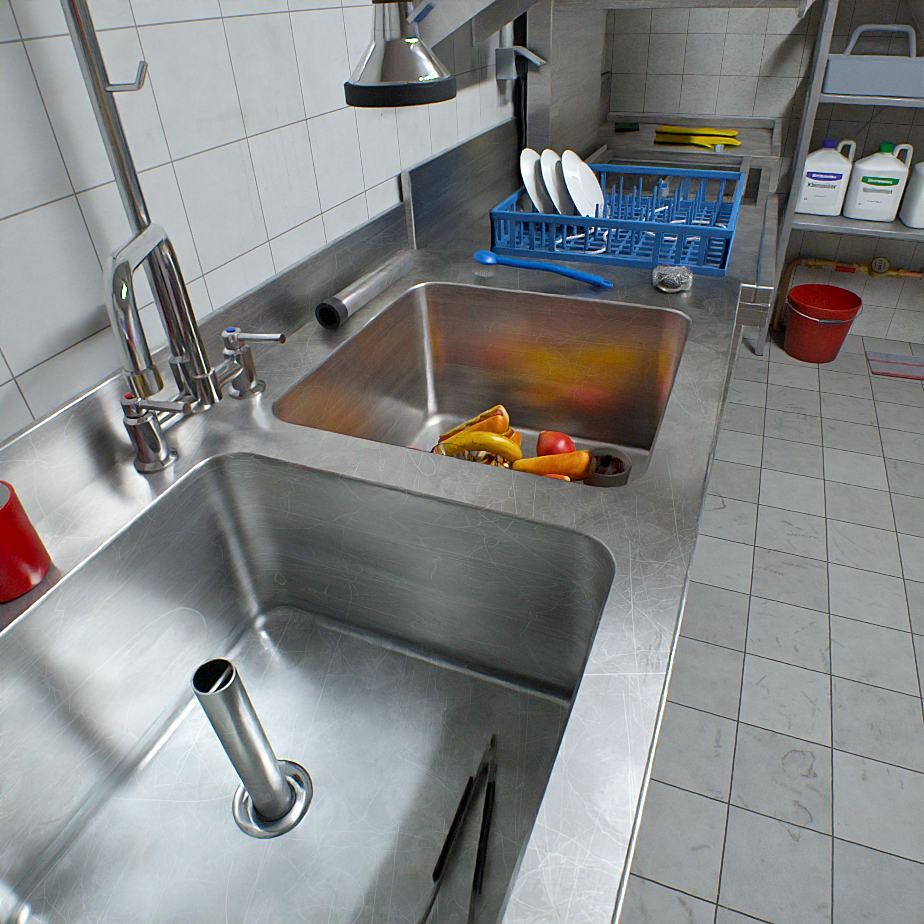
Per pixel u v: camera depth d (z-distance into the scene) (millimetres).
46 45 619
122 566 695
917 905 1107
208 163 850
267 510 843
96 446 756
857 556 1816
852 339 2888
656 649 535
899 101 2105
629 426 1238
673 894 1157
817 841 1213
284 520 842
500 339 1239
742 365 2734
